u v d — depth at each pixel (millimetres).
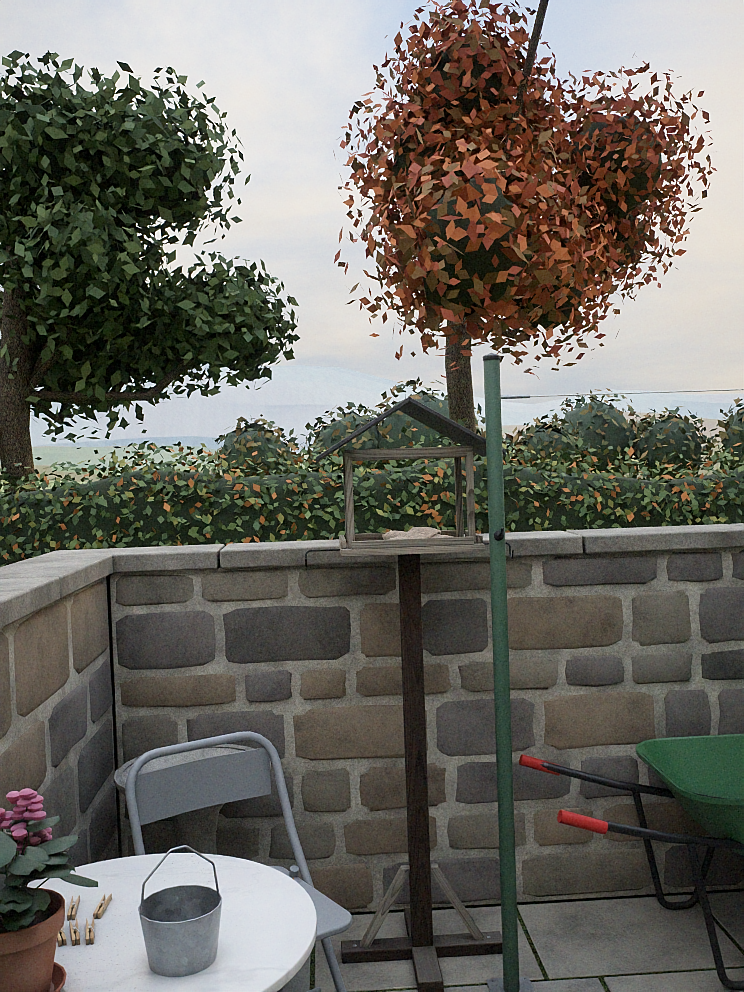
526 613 3031
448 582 3016
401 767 3031
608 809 3071
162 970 1349
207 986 1318
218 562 2989
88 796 2611
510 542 3002
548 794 3053
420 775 2723
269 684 2995
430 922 2736
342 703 3016
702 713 3071
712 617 3066
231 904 1566
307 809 3013
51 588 2262
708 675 3074
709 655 3068
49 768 2288
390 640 3008
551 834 3055
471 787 3036
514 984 2528
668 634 3060
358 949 2733
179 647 2974
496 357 2480
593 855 3066
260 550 2961
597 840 3073
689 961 2669
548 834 3054
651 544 3027
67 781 2408
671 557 3052
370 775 3015
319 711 3004
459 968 2675
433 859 3046
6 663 1990
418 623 2711
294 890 1609
